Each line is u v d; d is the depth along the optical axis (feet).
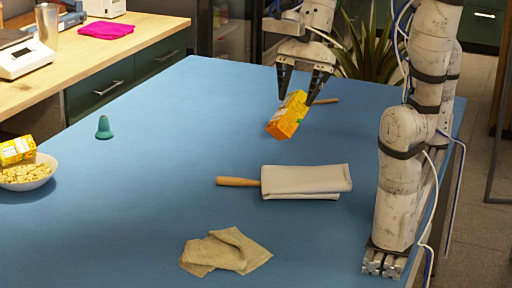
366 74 10.951
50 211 5.802
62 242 5.372
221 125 7.592
